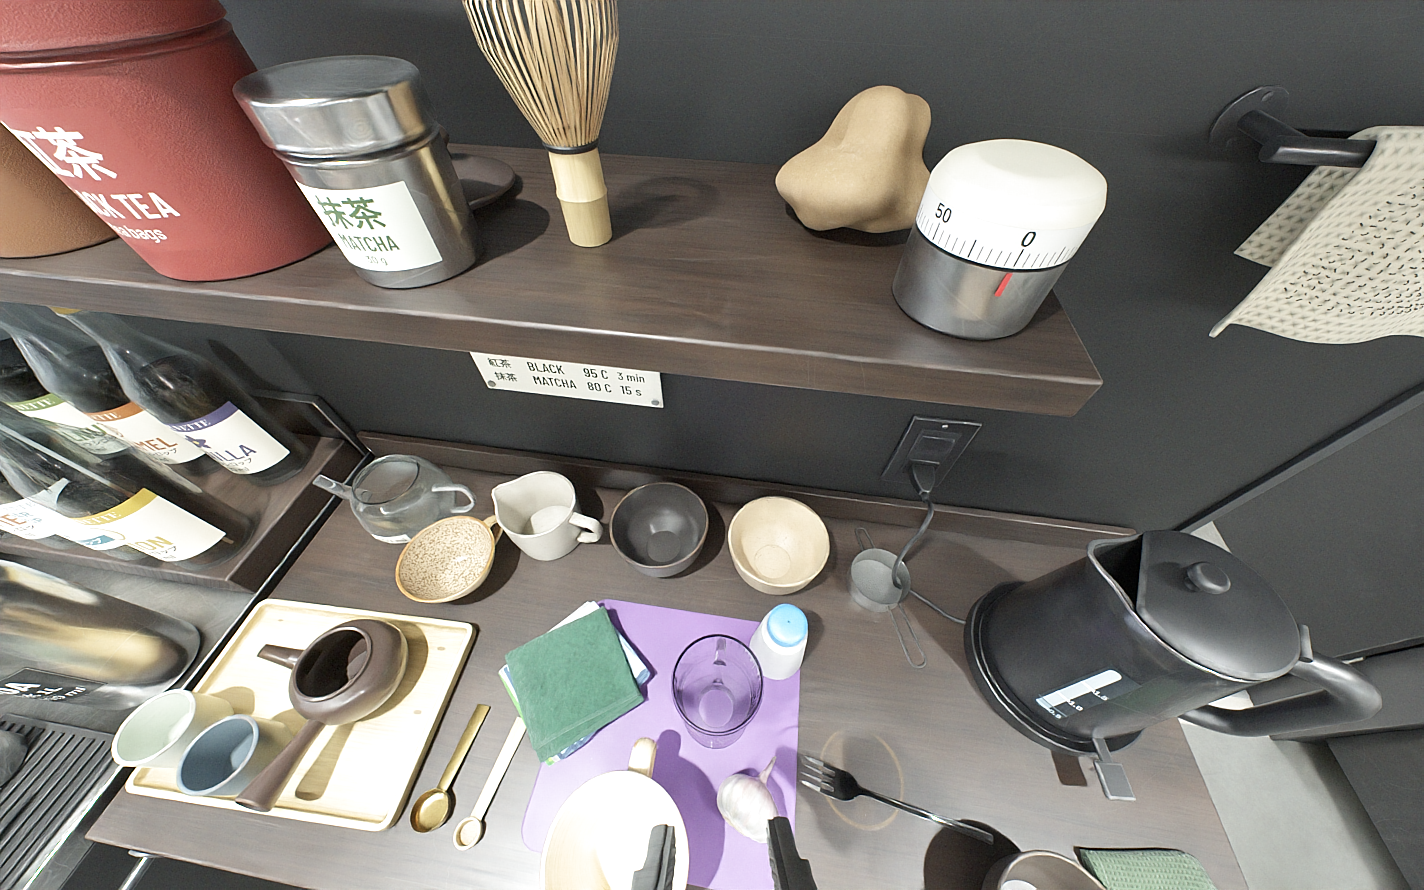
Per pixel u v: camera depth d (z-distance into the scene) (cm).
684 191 29.0
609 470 63.6
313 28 29.7
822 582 58.5
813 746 47.6
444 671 51.2
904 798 45.0
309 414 63.5
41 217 22.7
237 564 54.8
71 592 42.9
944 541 62.2
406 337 22.3
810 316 21.0
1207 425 43.9
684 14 26.5
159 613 51.0
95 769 45.6
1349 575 105.8
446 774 45.2
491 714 49.2
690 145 31.7
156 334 57.1
